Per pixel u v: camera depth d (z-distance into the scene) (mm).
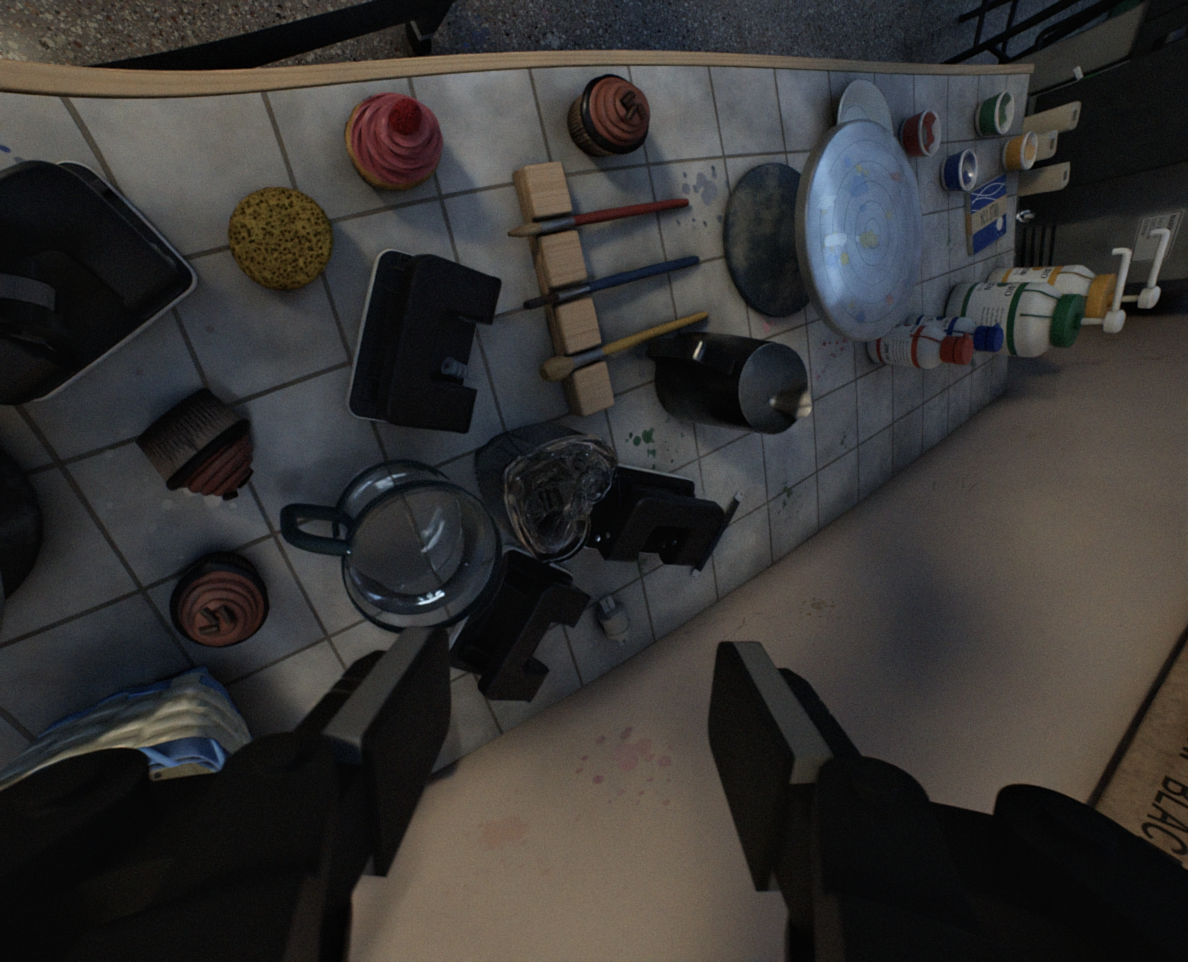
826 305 458
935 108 688
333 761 54
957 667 478
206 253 315
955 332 687
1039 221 1232
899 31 1902
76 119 269
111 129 276
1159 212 1064
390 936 365
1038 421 887
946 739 415
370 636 439
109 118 275
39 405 288
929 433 873
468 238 405
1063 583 535
